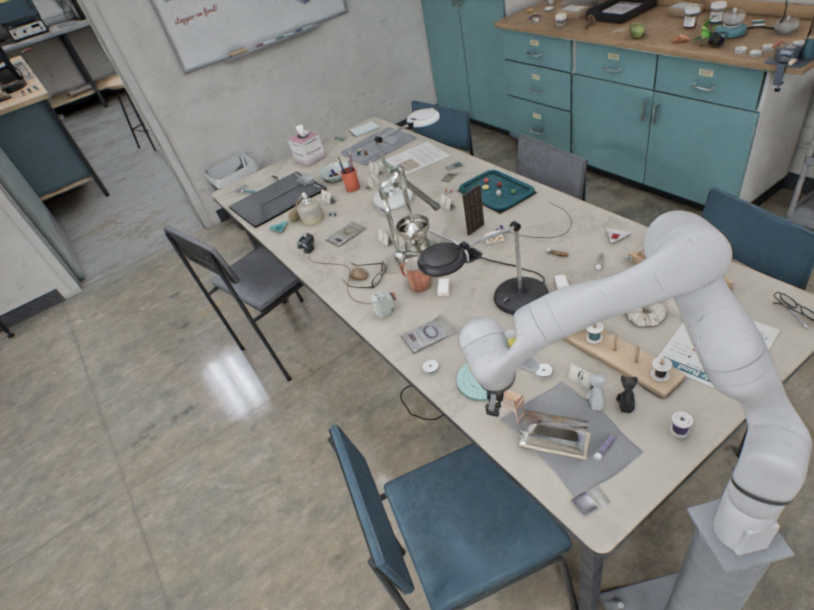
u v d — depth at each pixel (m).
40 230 3.443
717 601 1.184
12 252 3.292
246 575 1.985
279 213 2.381
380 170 2.509
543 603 1.737
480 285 1.795
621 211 3.191
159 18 3.155
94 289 3.629
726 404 1.307
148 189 4.659
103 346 3.151
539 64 3.346
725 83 2.509
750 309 1.509
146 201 4.490
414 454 2.231
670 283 0.714
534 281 1.727
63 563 2.159
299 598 1.889
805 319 1.450
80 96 6.527
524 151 2.373
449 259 1.417
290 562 1.990
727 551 1.063
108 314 3.382
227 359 2.871
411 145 2.660
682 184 2.984
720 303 0.784
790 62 2.173
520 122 3.764
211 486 2.299
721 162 2.732
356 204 2.336
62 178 4.480
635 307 0.745
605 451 1.268
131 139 5.668
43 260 3.412
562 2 3.455
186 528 2.173
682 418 1.256
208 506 2.229
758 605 1.626
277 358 2.566
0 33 6.241
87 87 6.620
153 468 2.427
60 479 2.478
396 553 1.237
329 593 1.883
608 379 1.424
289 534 2.072
